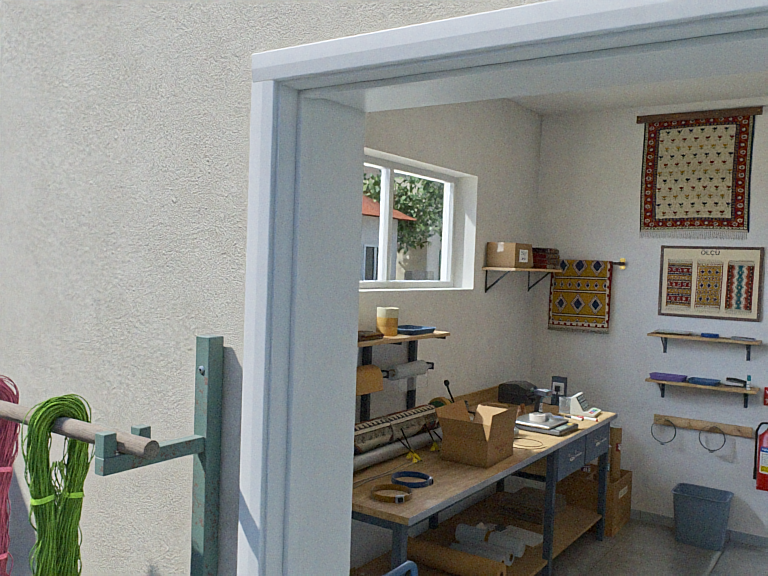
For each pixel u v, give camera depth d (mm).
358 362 3854
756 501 4883
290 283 1296
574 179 5574
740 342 4754
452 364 4711
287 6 1240
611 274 5386
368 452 3312
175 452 1247
